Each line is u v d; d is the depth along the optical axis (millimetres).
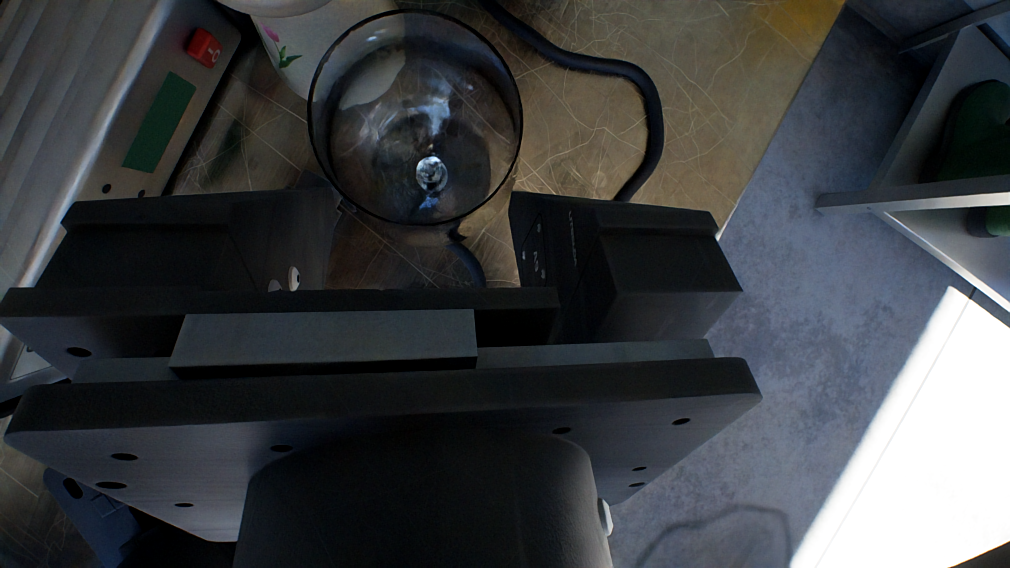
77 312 61
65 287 63
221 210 77
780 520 1173
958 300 1174
